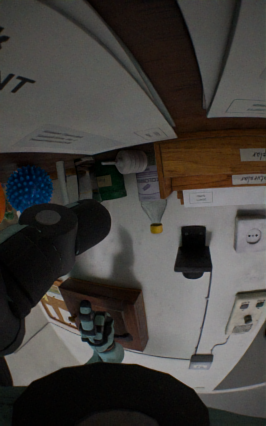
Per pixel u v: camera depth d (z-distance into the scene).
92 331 0.266
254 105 0.058
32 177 0.185
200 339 0.451
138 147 0.236
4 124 0.055
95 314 0.323
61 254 0.056
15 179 0.174
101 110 0.072
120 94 0.058
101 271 0.517
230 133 0.144
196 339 0.457
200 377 0.521
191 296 0.425
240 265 0.355
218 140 0.151
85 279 0.557
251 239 0.309
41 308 0.784
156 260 0.437
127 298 0.439
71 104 0.059
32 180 0.187
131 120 0.094
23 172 0.186
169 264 0.426
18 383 0.381
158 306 0.474
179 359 0.508
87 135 0.112
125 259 0.471
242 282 0.360
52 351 0.743
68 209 0.067
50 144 0.114
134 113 0.082
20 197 0.178
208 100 0.065
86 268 0.539
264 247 0.294
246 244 0.310
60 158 0.219
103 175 0.328
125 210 0.434
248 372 0.570
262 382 0.395
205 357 0.446
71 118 0.074
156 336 0.516
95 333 0.271
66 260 0.060
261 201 0.235
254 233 0.304
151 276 0.455
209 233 0.370
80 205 0.074
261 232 0.292
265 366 0.534
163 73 0.052
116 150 0.238
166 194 0.195
